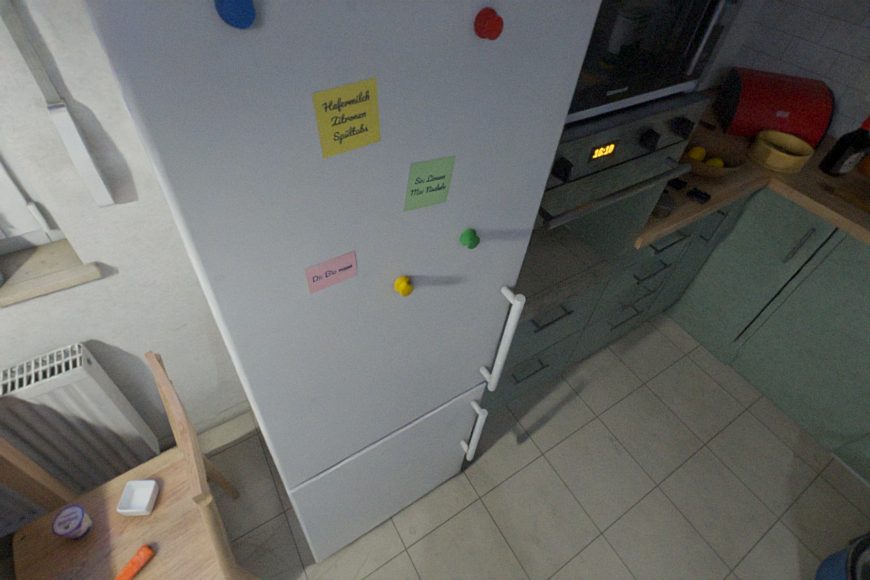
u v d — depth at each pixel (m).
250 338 0.637
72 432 1.284
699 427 1.963
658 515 1.697
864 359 1.655
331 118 0.490
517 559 1.562
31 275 1.082
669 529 1.666
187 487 1.219
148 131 0.402
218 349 1.556
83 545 1.110
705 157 1.720
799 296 1.776
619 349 2.225
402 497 1.512
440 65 0.523
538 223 1.003
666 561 1.592
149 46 0.363
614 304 1.742
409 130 0.558
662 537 1.645
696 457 1.867
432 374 1.036
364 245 0.644
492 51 0.551
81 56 0.868
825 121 1.819
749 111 1.856
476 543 1.587
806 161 1.709
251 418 1.841
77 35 0.845
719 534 1.667
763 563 1.610
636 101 0.987
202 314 1.422
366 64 0.473
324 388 0.824
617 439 1.896
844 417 1.774
